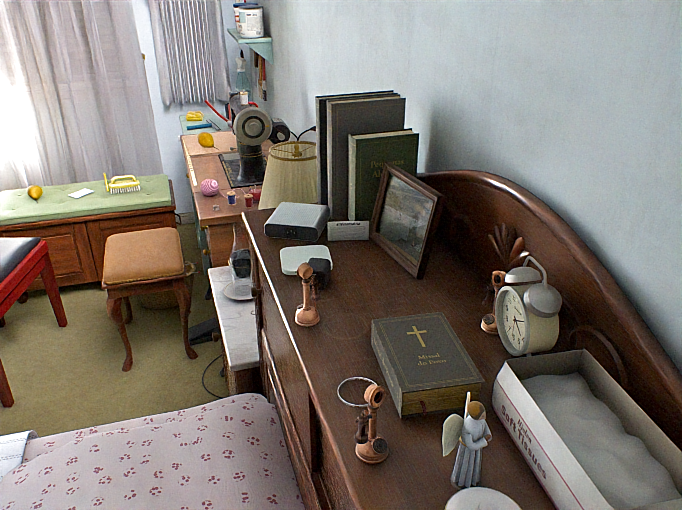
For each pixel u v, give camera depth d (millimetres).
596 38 719
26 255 2349
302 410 1000
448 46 1079
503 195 920
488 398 762
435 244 1137
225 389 2294
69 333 2620
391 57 1342
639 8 650
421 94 1218
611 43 697
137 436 1216
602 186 746
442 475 655
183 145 2503
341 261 1081
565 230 788
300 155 1669
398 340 802
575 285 782
